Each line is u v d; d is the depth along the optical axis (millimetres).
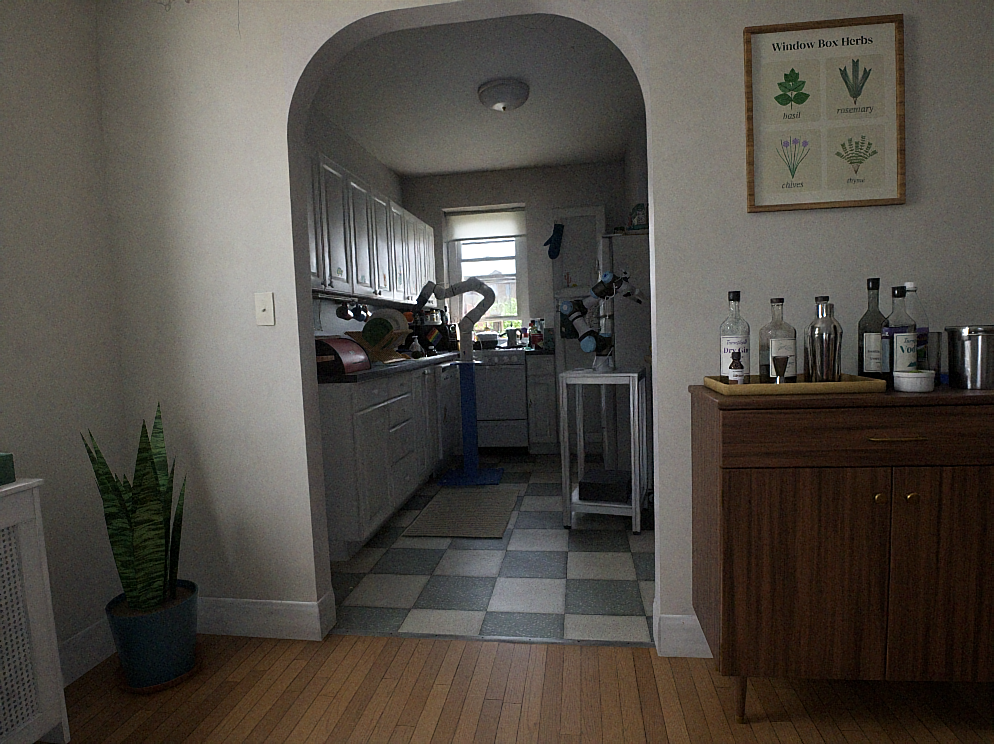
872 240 1633
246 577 2024
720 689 1633
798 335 1685
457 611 2175
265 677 1780
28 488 1403
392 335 3342
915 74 1579
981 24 1542
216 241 1935
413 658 1864
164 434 2026
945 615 1321
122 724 1565
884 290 1639
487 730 1507
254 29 1854
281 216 1893
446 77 3299
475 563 2625
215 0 1866
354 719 1569
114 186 1976
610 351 3047
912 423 1298
